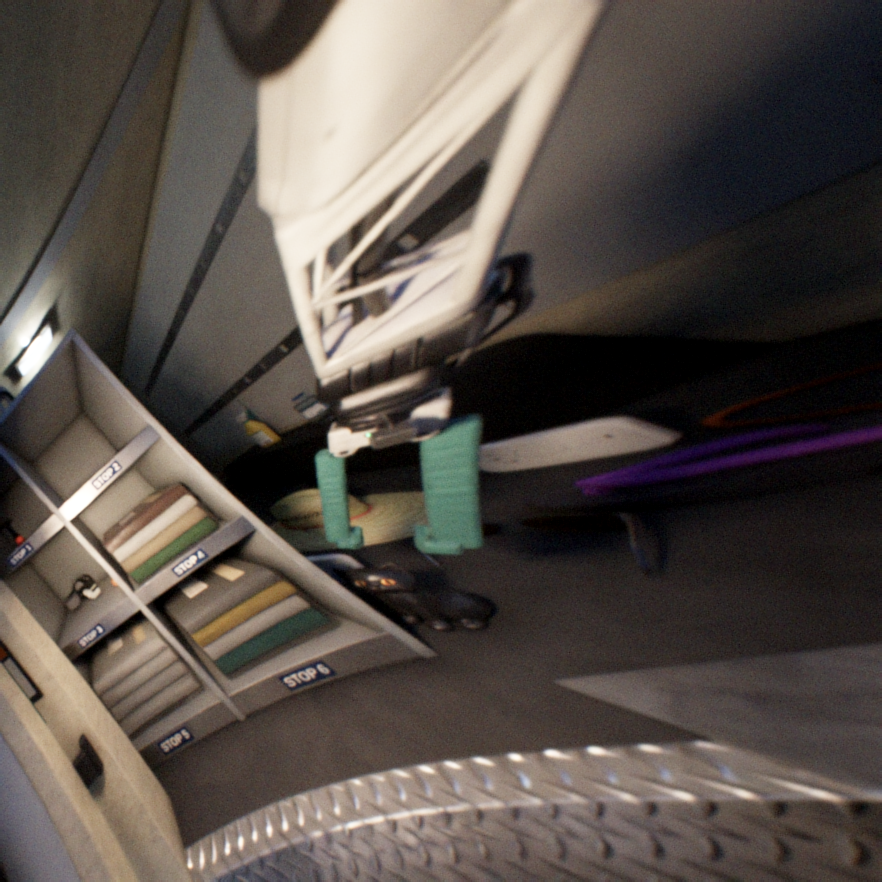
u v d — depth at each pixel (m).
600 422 0.666
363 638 0.527
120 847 0.469
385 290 0.293
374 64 0.152
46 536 0.636
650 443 0.662
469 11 0.159
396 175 0.201
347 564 0.661
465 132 0.198
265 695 0.566
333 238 0.221
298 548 0.870
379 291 0.290
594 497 0.603
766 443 0.582
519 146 0.207
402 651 0.518
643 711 0.421
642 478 0.583
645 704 0.424
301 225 0.211
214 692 0.627
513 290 0.318
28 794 0.430
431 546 0.466
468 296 0.284
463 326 0.320
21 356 1.215
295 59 0.136
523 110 0.196
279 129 0.184
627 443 0.669
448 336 0.326
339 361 0.332
